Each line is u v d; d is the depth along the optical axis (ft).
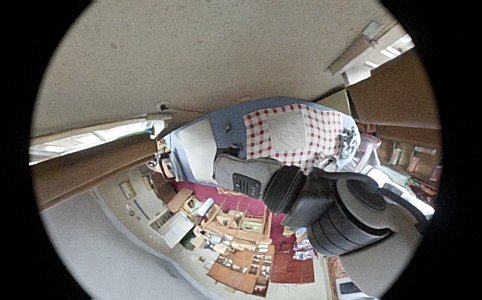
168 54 0.231
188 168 1.506
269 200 0.239
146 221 3.786
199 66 0.549
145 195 5.182
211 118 1.038
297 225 0.164
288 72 0.737
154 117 1.095
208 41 0.261
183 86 0.807
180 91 0.893
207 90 1.161
